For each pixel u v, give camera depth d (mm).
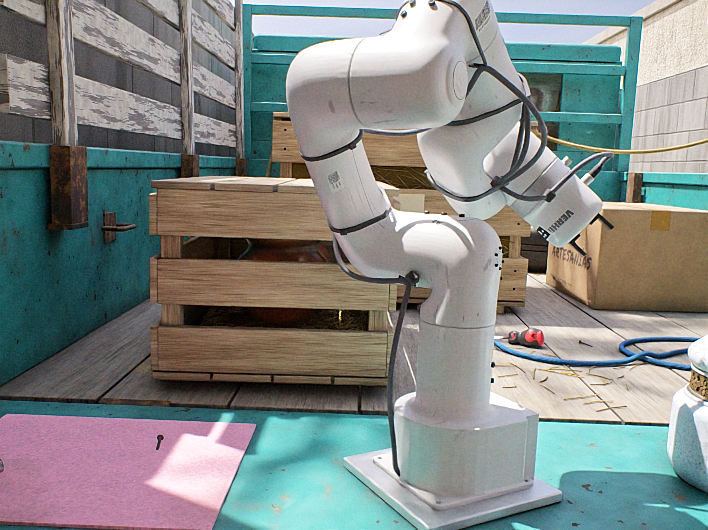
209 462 778
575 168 746
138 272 1608
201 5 2783
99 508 668
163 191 974
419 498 693
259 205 979
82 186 1166
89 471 745
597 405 1024
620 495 741
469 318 686
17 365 1056
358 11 2855
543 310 1724
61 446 807
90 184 1309
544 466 807
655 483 773
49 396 978
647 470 806
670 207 1887
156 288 994
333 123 622
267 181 1140
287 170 1622
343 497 714
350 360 1015
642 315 1699
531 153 763
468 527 663
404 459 715
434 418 704
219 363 1012
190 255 1208
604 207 1747
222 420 916
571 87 2958
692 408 759
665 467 816
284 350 1011
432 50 552
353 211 708
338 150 659
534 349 1337
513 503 690
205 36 2166
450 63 557
